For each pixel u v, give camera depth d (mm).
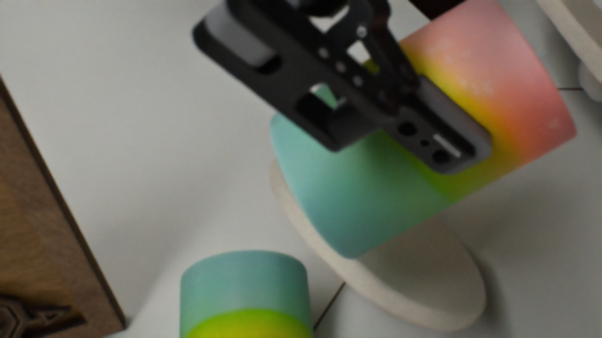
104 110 474
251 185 424
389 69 196
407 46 245
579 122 438
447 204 245
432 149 210
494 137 226
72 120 470
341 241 242
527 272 372
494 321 356
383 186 232
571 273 370
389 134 210
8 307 330
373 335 355
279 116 261
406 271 302
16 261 321
